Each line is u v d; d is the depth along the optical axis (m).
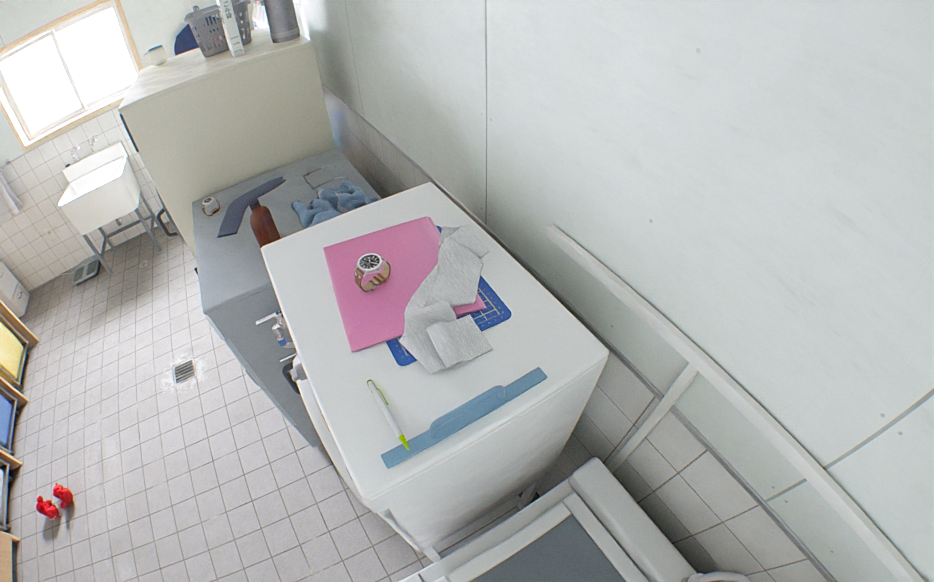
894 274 0.283
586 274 0.797
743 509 0.590
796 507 0.473
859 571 0.359
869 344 0.328
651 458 0.818
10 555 1.157
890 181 0.260
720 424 0.597
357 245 0.860
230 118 1.432
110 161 2.687
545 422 0.708
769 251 0.426
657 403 0.738
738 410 0.552
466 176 1.078
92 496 1.578
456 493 0.719
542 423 0.701
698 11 0.372
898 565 0.282
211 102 1.350
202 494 1.666
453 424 0.571
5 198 2.138
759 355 0.488
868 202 0.290
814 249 0.367
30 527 1.369
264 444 1.876
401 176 1.541
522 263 0.998
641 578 0.700
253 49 1.448
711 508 0.675
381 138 1.568
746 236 0.450
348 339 0.688
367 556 1.499
